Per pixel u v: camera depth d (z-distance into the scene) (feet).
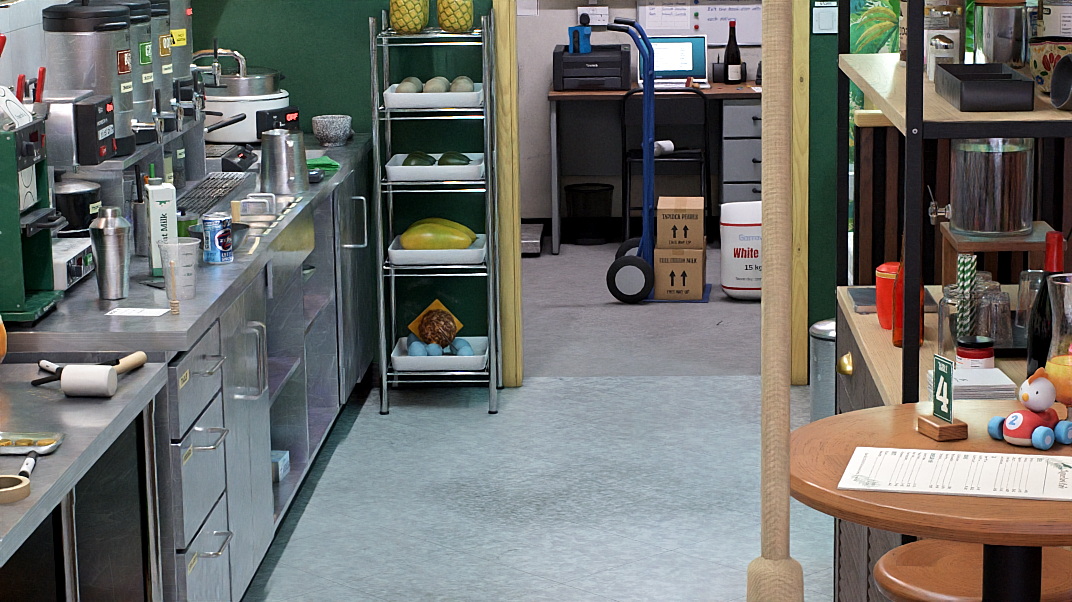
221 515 16.889
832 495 9.296
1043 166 16.177
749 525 20.955
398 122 26.100
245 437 17.939
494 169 25.969
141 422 14.907
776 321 5.694
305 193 21.405
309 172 22.249
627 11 36.460
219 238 17.661
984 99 12.354
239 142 24.951
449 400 25.986
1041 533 8.854
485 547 20.418
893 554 11.766
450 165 25.369
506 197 26.186
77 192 18.158
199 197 20.821
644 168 31.226
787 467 5.780
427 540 20.656
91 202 18.279
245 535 17.902
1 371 14.835
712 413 25.180
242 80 24.894
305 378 21.580
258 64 26.042
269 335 21.516
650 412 25.272
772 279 5.679
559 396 26.092
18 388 14.344
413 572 19.735
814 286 26.255
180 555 15.553
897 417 10.508
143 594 15.542
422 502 21.880
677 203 31.811
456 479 22.672
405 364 25.383
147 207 17.266
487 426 24.768
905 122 12.055
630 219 37.055
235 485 17.480
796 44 25.732
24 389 14.314
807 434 10.227
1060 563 11.581
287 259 19.738
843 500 9.243
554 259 34.991
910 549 11.849
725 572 19.595
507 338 26.489
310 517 21.441
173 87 21.410
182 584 15.590
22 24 19.976
